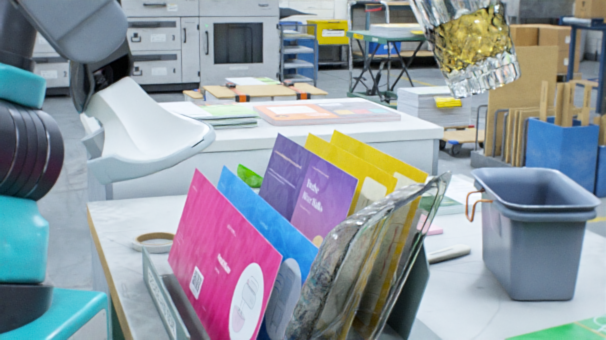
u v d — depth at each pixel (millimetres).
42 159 1027
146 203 1588
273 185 1158
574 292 1121
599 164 4706
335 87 9317
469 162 5637
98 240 1385
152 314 1072
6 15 1024
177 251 1214
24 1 426
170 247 1313
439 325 1045
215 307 998
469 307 1102
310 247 892
